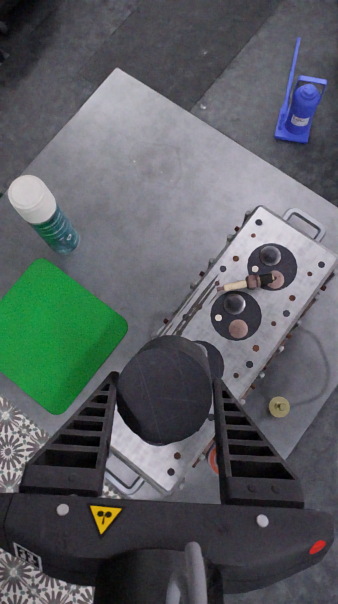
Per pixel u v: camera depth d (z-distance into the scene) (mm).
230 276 691
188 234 860
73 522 211
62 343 823
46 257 865
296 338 806
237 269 693
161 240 860
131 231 867
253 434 274
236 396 652
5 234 880
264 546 208
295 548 210
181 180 885
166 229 864
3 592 737
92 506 218
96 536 207
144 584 182
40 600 732
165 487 630
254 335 669
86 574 211
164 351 293
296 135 1840
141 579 184
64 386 805
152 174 891
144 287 841
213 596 189
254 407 784
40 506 216
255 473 259
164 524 214
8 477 778
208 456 755
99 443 264
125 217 874
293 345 804
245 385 654
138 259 854
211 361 664
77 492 232
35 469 238
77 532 208
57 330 828
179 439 294
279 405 738
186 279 841
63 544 203
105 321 827
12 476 778
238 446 263
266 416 780
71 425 269
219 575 201
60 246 818
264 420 778
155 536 209
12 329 833
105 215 877
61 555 202
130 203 880
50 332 828
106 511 216
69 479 234
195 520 216
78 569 208
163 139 907
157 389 294
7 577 742
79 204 885
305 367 794
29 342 826
